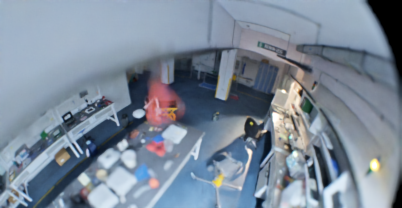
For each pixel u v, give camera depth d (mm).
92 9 323
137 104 4894
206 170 2771
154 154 2034
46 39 233
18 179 1204
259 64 5772
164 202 2201
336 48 619
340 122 956
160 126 2568
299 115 2641
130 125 3901
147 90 5920
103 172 1654
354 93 532
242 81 7328
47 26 205
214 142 3437
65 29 281
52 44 268
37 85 271
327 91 1408
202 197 2288
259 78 6223
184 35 989
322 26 481
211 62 7746
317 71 1678
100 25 406
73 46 355
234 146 3328
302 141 2093
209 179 2596
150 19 622
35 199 1582
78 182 1505
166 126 2573
